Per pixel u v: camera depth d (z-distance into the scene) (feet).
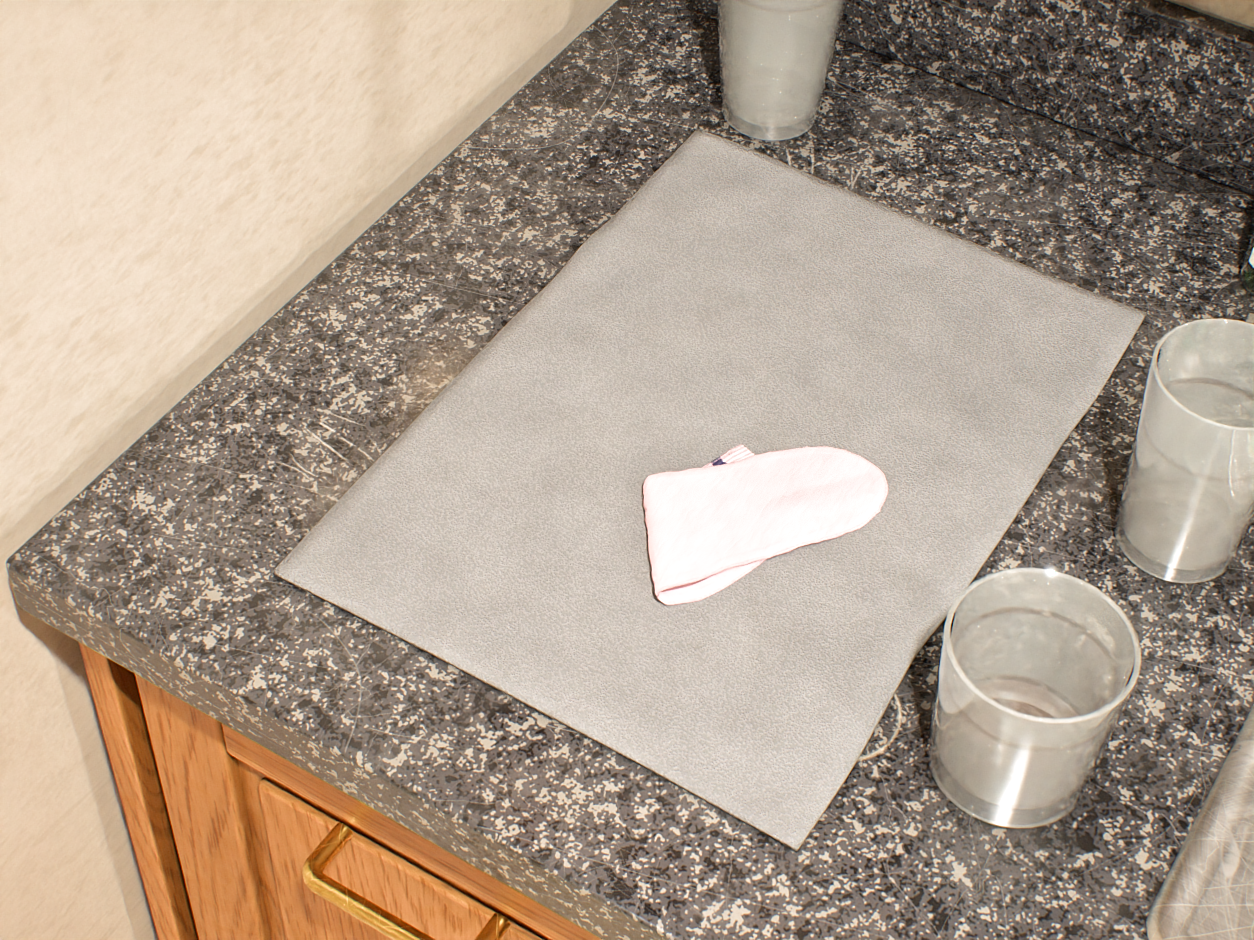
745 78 4.229
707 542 3.338
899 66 4.273
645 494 3.396
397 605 3.258
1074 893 2.954
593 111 4.140
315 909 3.725
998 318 3.754
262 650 3.203
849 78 4.240
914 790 3.065
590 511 3.404
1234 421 3.605
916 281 3.816
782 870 2.965
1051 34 4.031
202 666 3.179
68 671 3.760
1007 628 3.278
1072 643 3.261
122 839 4.202
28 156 3.072
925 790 3.065
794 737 3.110
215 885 3.898
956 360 3.678
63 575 3.292
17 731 3.695
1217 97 3.919
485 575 3.309
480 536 3.364
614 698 3.148
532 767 3.071
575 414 3.558
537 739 3.106
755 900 2.930
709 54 4.281
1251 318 3.786
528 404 3.568
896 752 3.110
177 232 3.486
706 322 3.725
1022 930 2.911
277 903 3.859
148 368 3.579
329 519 3.375
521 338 3.671
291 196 3.750
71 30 3.038
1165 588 3.343
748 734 3.112
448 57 4.038
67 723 3.831
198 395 3.571
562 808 3.024
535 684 3.162
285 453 3.485
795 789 3.047
